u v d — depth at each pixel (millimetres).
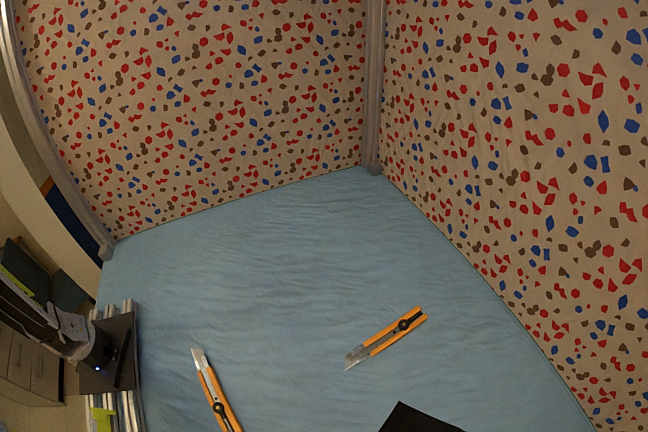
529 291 394
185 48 418
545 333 357
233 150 646
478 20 308
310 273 558
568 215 288
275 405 347
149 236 641
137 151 510
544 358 353
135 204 592
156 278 534
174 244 619
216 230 659
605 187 214
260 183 754
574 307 291
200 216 702
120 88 394
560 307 322
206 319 465
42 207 481
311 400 356
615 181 196
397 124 666
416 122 590
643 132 133
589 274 260
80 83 324
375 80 639
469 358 391
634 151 155
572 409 247
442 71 445
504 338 408
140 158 525
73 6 199
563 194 290
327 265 573
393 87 619
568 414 243
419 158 630
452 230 591
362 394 363
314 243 622
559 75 227
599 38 139
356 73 643
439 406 331
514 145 357
